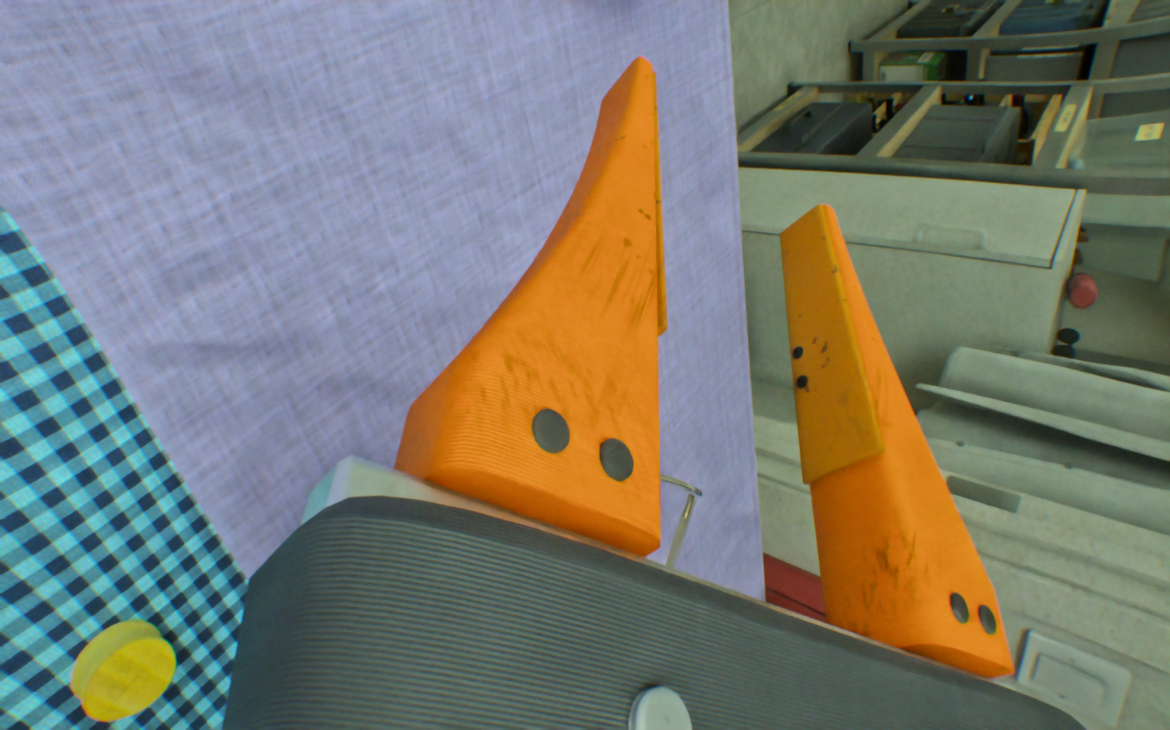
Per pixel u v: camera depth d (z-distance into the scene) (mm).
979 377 1244
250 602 58
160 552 224
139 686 214
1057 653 722
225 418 235
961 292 1356
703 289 493
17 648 199
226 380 233
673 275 455
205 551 237
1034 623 732
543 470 64
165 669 219
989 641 103
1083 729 95
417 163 278
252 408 242
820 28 2570
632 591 55
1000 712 82
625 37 367
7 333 182
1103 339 1680
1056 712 93
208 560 238
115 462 208
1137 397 1095
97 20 185
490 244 318
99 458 204
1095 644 698
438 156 285
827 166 1779
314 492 63
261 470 250
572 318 77
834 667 66
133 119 195
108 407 204
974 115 1965
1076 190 1451
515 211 327
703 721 54
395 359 287
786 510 875
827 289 134
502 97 307
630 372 79
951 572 105
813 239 143
